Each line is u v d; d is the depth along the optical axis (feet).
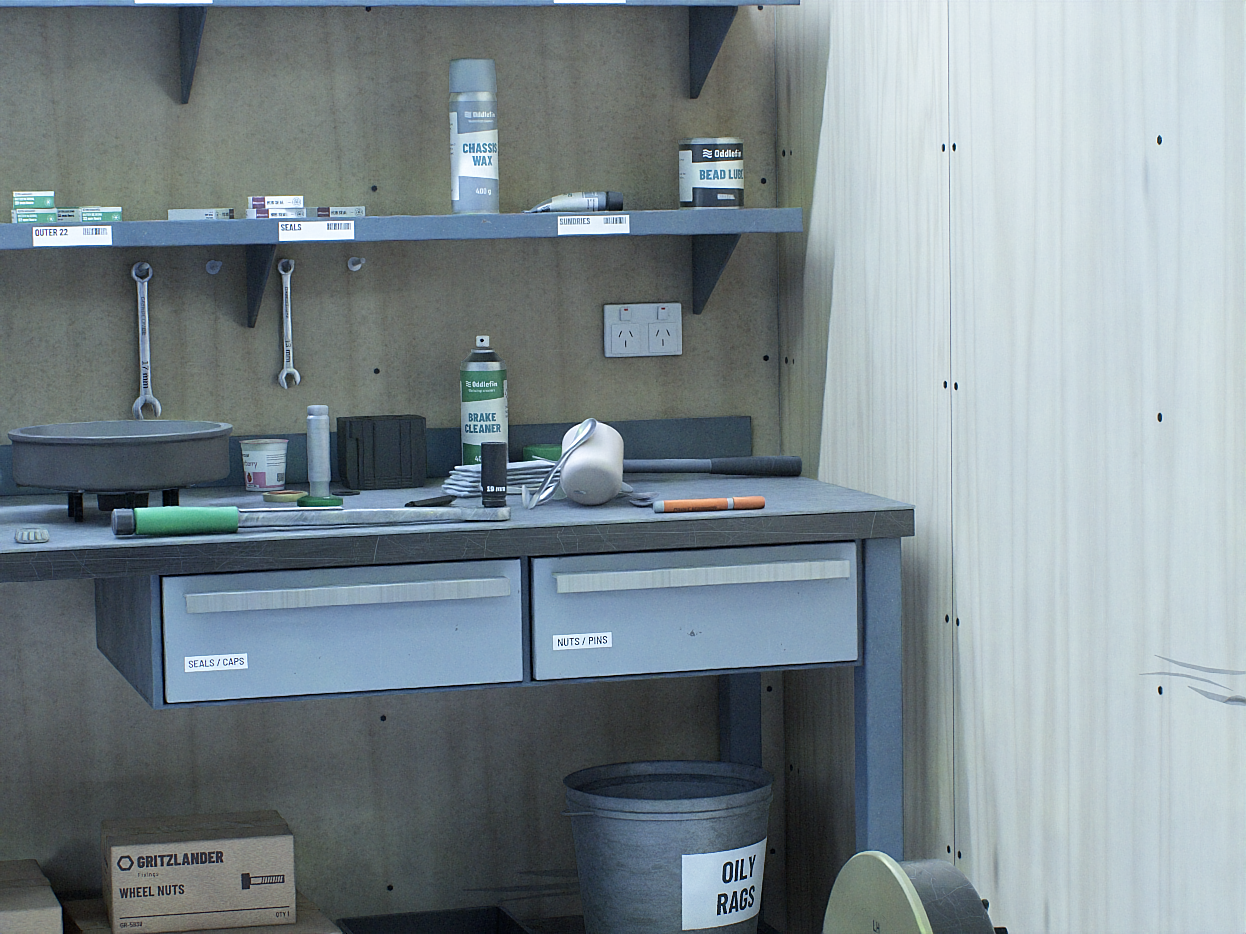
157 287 14.512
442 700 15.048
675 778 14.602
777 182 15.302
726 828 13.793
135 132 14.426
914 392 13.706
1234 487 10.897
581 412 15.122
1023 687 12.709
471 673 12.870
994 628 12.968
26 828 14.549
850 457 14.496
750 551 13.161
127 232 13.639
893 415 13.956
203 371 14.602
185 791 14.740
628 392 15.179
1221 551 11.010
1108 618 11.915
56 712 14.543
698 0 14.265
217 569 12.505
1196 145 11.063
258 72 14.560
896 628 13.400
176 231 13.698
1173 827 11.461
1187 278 11.172
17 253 14.324
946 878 8.810
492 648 12.886
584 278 15.072
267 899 13.800
